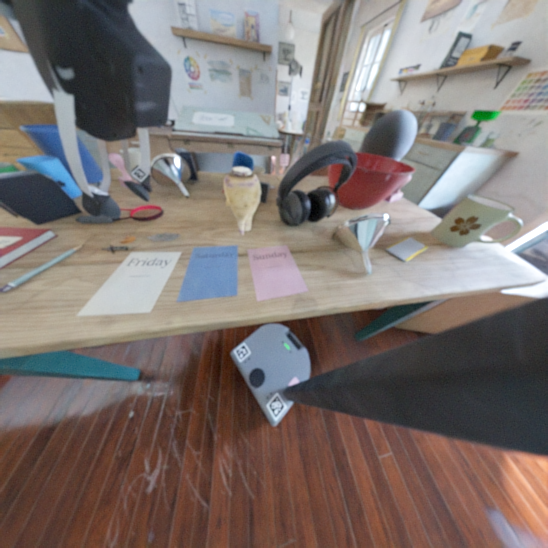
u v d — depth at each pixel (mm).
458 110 1825
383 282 324
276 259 345
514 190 1479
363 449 639
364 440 657
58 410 646
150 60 112
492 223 381
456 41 1677
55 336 206
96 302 242
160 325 227
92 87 119
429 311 827
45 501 503
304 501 542
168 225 404
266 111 1873
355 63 3402
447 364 69
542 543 523
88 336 209
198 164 2165
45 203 352
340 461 612
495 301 696
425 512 547
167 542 473
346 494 560
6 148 1273
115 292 257
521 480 616
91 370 535
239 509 521
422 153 1604
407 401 93
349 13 1056
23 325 212
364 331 878
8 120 1171
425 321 915
